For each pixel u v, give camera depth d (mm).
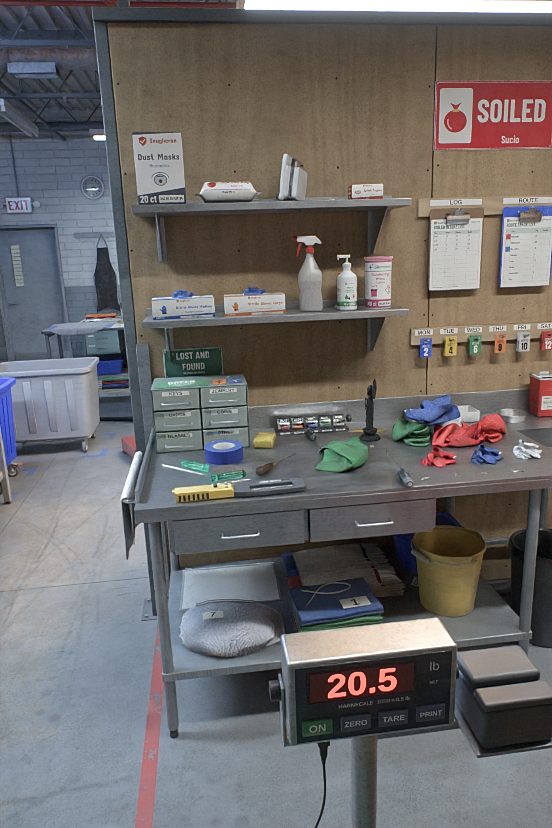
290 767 1881
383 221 2390
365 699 816
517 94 2332
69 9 4891
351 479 1930
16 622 2693
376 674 807
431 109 2308
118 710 2145
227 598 2185
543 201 2434
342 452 2057
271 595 2366
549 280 2504
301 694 801
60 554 3304
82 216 8345
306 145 2283
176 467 2081
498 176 2405
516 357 2608
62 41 4501
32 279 8610
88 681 2298
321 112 2260
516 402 2646
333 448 2097
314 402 2532
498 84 2314
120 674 2330
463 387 2611
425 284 2476
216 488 1817
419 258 2446
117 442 5295
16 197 8178
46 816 1744
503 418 2497
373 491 1840
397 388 2573
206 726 2057
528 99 2342
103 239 8404
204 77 2180
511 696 830
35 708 2169
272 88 2218
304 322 2450
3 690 2266
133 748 1976
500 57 2294
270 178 2295
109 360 8688
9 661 2430
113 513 3814
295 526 1838
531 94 2339
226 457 2103
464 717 896
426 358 2557
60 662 2413
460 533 2316
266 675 2295
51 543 3437
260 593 2377
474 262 2443
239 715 2101
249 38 2168
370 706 820
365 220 2380
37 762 1934
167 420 2223
